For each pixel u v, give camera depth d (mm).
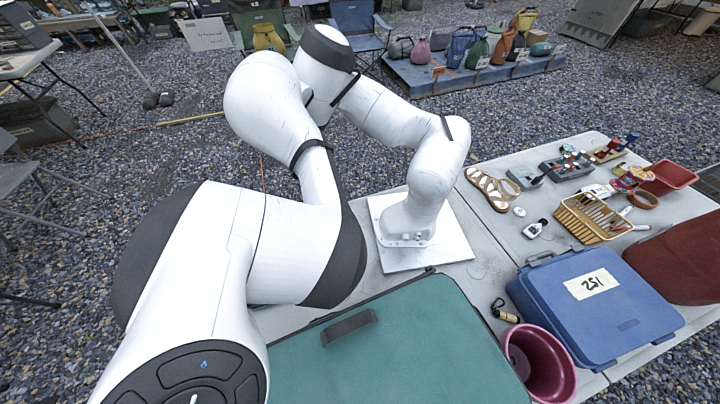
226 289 130
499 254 748
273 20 2553
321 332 416
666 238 620
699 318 627
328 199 250
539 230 780
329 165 289
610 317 518
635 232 793
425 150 483
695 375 1117
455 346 408
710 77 3017
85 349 1220
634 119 2461
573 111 2557
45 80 3199
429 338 421
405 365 394
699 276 559
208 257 136
